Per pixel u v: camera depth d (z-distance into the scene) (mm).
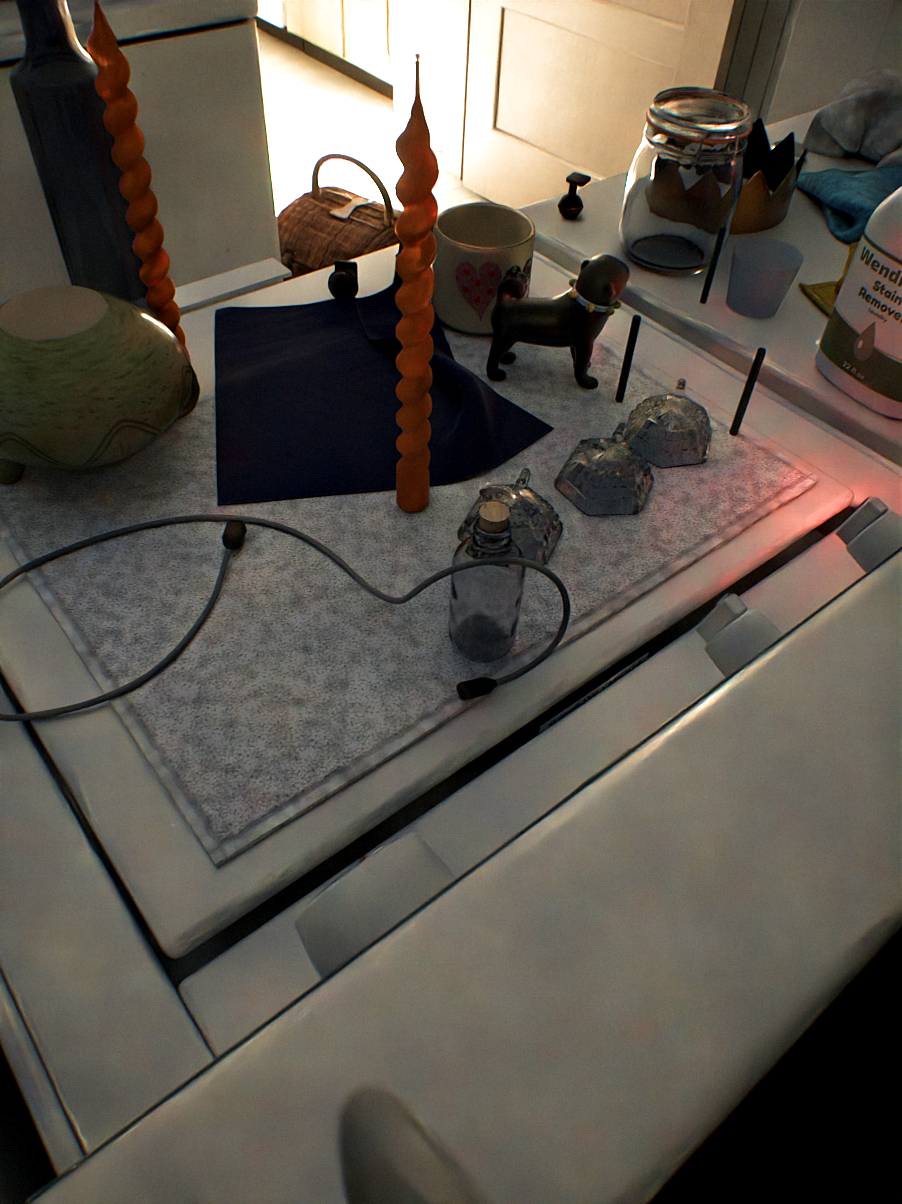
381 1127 83
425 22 3372
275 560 556
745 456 645
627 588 552
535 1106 217
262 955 411
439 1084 220
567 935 246
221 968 406
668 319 825
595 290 634
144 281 614
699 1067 225
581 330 656
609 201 964
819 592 581
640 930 248
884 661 316
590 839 266
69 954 408
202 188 1877
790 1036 234
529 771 482
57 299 557
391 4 3271
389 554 564
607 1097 219
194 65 1718
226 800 443
